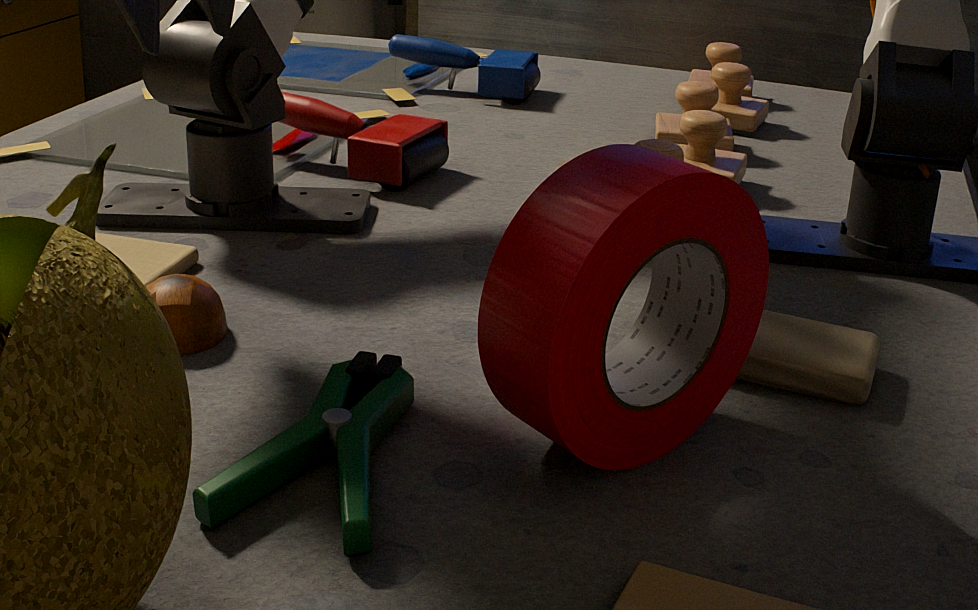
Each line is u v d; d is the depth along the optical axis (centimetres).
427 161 86.6
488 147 97.5
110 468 31.9
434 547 45.1
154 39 65.1
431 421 54.3
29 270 36.3
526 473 50.4
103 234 72.3
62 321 31.9
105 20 351.8
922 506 48.6
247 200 76.9
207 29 71.1
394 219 80.0
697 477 50.5
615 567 44.3
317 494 48.2
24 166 89.2
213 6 61.7
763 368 58.1
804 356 57.5
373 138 84.3
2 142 95.6
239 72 71.3
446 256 73.9
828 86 228.5
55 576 30.8
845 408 56.9
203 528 45.4
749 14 228.0
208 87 70.1
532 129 103.5
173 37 71.6
